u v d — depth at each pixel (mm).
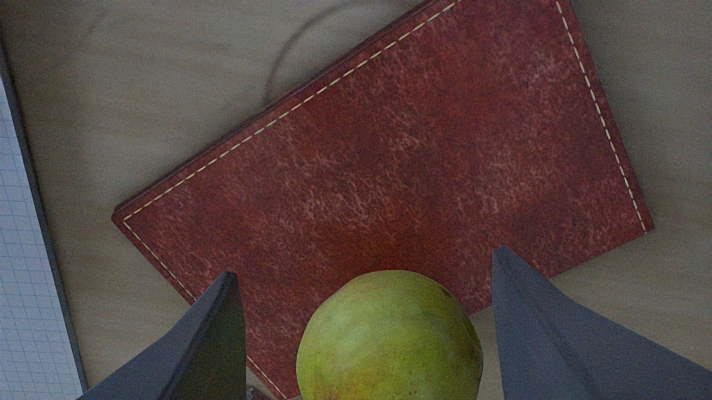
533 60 191
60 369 268
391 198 219
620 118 207
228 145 208
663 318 255
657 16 189
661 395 84
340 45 195
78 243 239
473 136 205
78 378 271
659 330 259
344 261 234
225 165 212
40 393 277
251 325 253
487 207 220
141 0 189
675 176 219
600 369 91
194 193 219
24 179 217
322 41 195
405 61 192
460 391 208
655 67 197
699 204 225
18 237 231
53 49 197
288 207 221
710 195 223
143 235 229
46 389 276
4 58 198
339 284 240
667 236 233
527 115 201
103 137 214
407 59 191
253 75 201
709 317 254
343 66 193
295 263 235
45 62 200
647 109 205
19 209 224
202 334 115
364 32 193
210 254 233
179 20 192
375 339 201
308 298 244
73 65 200
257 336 256
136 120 210
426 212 222
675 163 216
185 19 192
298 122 203
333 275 238
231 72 201
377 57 191
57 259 243
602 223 223
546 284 116
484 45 188
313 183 216
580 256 231
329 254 232
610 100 204
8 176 216
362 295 207
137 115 209
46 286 243
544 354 105
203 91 204
